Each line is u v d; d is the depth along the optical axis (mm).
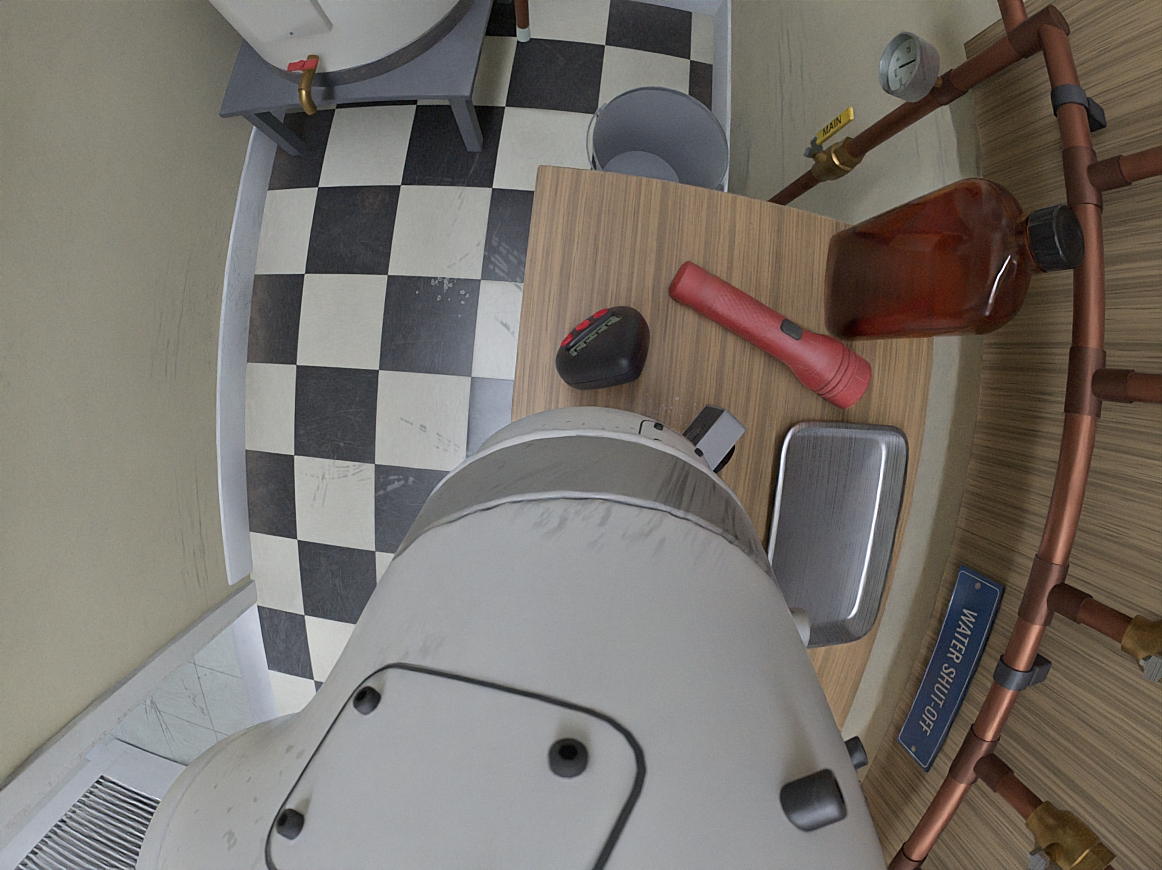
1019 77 218
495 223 1073
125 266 601
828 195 574
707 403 356
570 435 82
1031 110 217
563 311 339
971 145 306
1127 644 133
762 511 372
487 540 57
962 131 313
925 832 229
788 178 694
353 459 1126
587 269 336
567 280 336
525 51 1005
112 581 617
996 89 246
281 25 493
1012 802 172
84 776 926
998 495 283
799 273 347
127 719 1183
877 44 411
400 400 1115
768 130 762
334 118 991
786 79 670
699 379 353
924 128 365
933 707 301
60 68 308
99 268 538
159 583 760
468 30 717
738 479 367
